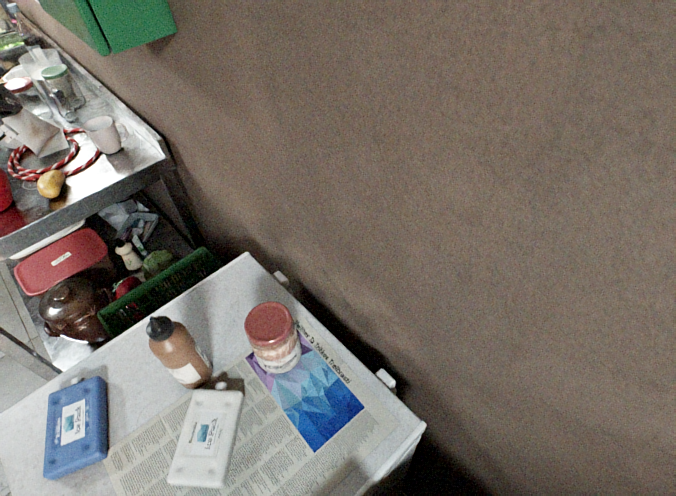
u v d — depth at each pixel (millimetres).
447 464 940
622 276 331
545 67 285
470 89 340
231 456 663
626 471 467
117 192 1154
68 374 778
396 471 764
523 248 395
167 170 1225
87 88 1496
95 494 644
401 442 675
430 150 415
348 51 423
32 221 1044
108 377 771
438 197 446
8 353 1205
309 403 722
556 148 312
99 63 1325
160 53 846
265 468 658
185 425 677
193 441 661
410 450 715
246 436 691
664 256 297
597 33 251
